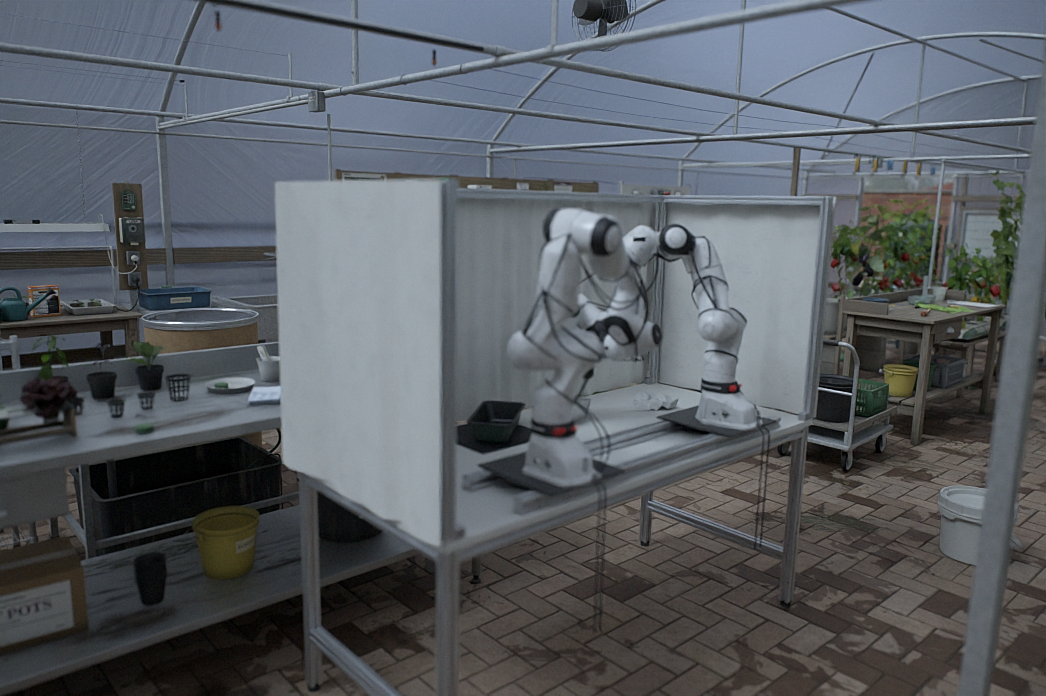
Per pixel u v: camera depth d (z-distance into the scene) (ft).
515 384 9.631
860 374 23.938
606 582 10.430
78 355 17.272
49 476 6.723
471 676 8.314
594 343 6.817
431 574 10.569
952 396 21.329
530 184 25.187
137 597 8.241
